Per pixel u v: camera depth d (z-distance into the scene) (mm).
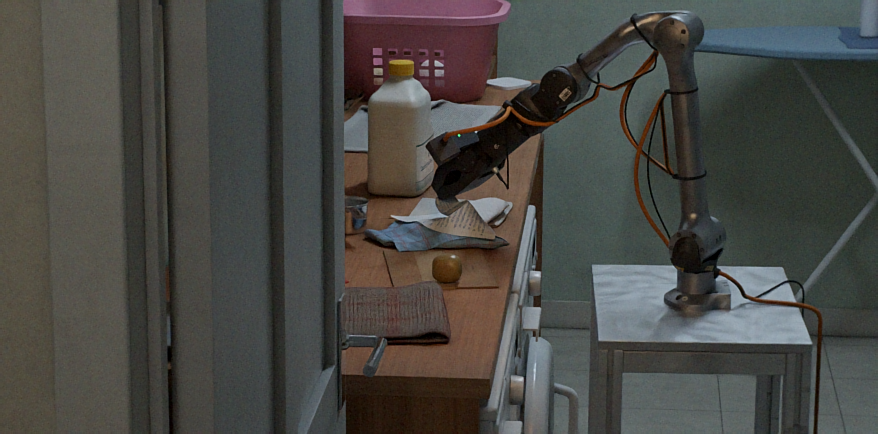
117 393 2029
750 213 6585
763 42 6147
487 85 5442
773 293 4034
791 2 6433
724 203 6584
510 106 4006
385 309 3631
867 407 6048
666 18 3855
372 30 5202
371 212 4292
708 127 6535
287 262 2638
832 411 6016
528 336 4439
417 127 4371
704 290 3946
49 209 1993
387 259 3966
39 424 2056
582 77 3962
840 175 6539
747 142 6537
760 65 6482
